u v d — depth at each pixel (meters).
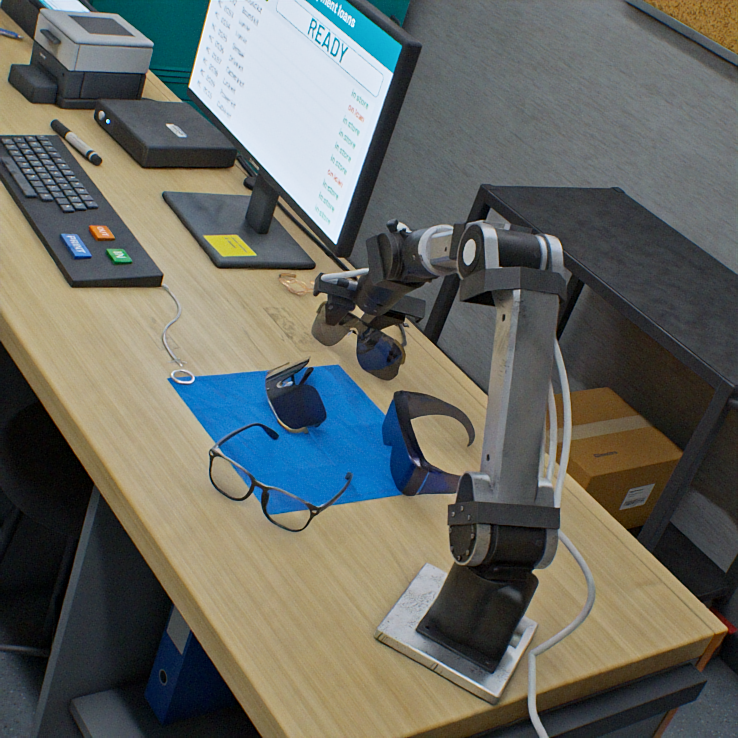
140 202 1.950
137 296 1.706
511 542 1.229
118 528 1.492
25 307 1.595
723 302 2.654
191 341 1.653
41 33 2.170
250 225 1.976
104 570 1.522
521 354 1.239
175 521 1.336
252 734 1.676
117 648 1.624
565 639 1.376
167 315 1.689
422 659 1.265
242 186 2.123
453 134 3.604
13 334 1.548
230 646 1.207
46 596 2.484
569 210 2.832
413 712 1.209
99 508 1.454
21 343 1.531
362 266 3.975
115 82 2.190
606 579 1.495
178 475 1.404
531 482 1.248
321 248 2.019
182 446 1.452
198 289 1.776
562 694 1.327
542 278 1.248
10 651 2.079
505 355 1.240
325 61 1.739
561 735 1.310
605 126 3.168
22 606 2.441
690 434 3.036
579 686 1.340
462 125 3.572
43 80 2.148
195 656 1.591
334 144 1.729
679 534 2.990
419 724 1.198
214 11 1.991
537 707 1.310
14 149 1.924
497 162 3.475
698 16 2.911
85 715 1.615
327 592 1.317
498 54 3.440
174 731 1.639
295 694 1.181
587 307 3.260
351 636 1.272
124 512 1.353
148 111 2.157
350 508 1.454
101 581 1.530
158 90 2.375
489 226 1.282
